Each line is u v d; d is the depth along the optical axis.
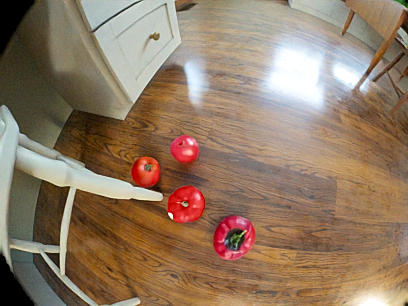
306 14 1.195
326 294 0.310
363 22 0.889
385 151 0.518
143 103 0.607
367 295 0.252
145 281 0.354
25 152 0.089
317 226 0.419
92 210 0.435
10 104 0.191
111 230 0.414
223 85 0.636
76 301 0.249
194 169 0.499
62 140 0.551
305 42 0.841
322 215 0.432
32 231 0.338
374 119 0.593
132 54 0.395
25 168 0.088
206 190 0.473
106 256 0.374
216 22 0.916
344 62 0.788
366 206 0.427
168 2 0.405
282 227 0.426
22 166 0.083
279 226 0.427
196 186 0.478
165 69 0.690
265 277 0.366
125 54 0.366
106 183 0.244
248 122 0.564
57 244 0.354
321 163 0.502
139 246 0.401
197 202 0.398
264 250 0.401
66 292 0.255
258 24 0.916
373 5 0.360
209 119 0.569
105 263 0.363
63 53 0.239
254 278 0.366
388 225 0.376
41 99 0.386
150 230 0.423
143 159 0.434
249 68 0.683
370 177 0.472
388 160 0.498
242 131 0.549
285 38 0.839
